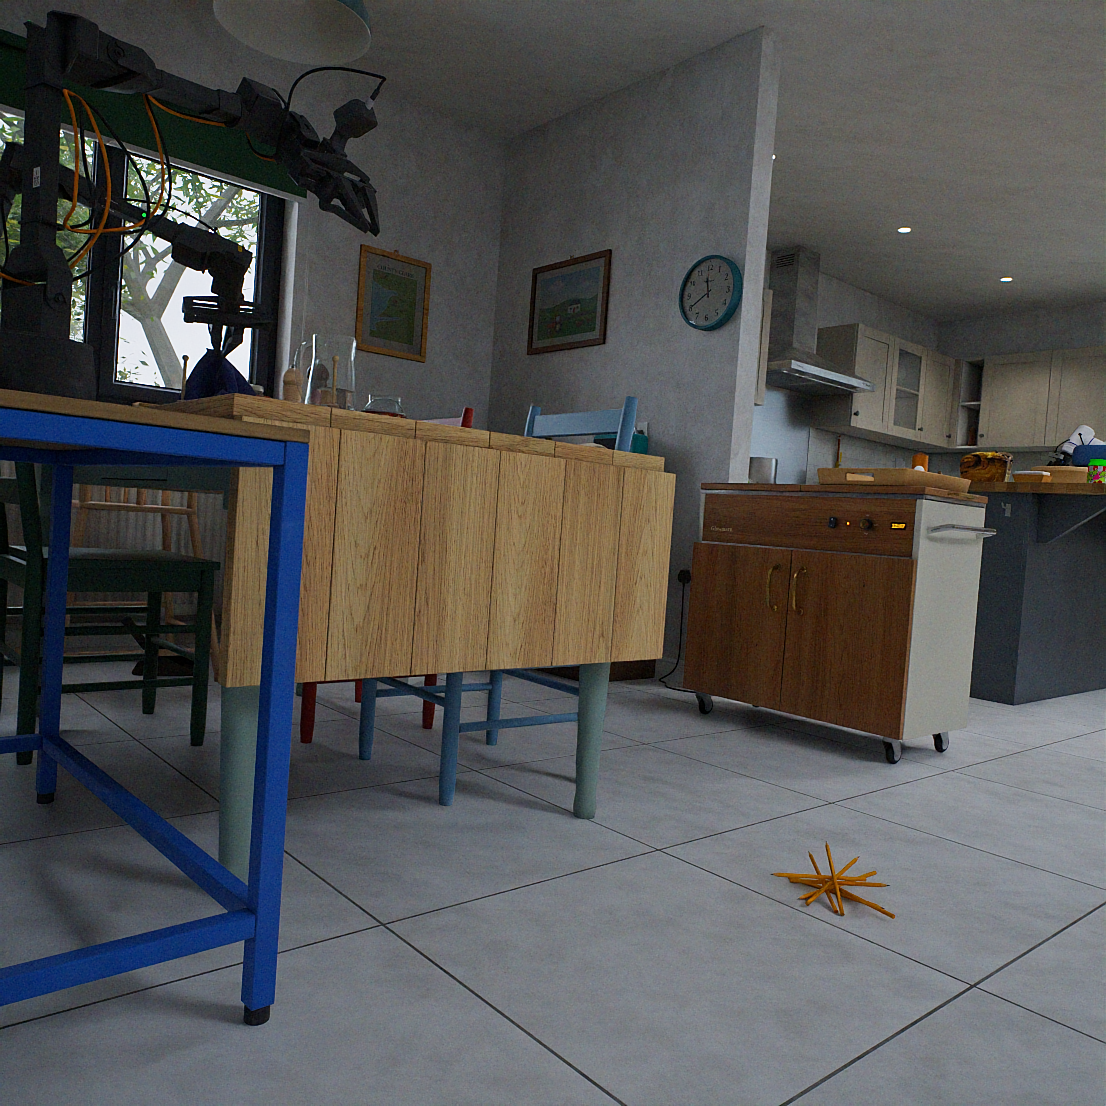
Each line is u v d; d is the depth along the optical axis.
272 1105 0.915
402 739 2.429
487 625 1.546
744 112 3.498
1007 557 3.715
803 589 2.705
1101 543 4.198
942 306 7.227
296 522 1.039
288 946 1.246
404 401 4.365
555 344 4.291
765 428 6.239
